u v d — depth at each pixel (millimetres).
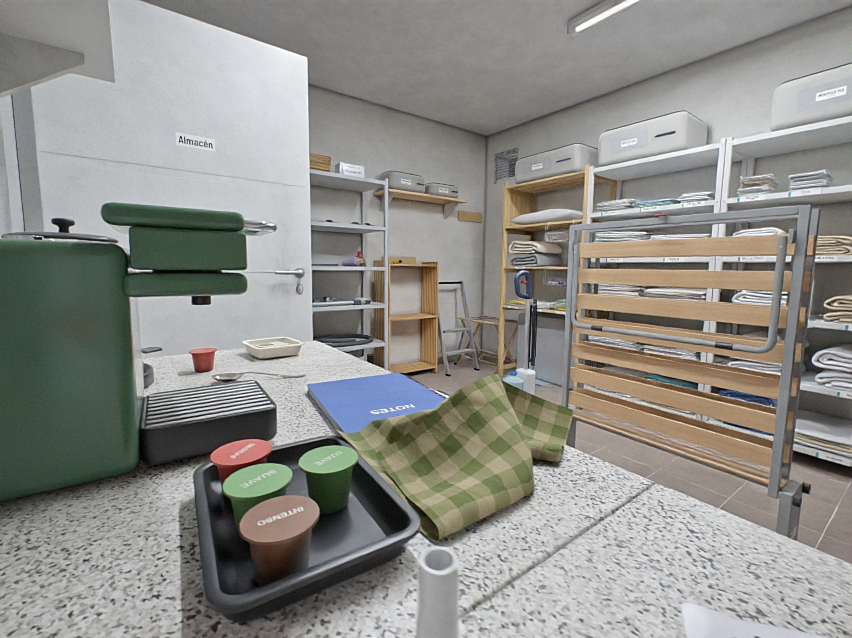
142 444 347
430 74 3114
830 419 2329
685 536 275
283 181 1847
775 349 1241
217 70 1645
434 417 363
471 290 4642
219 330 1740
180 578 232
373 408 481
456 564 112
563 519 292
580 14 2355
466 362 4558
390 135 3815
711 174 2836
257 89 1744
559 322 3638
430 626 110
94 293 308
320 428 449
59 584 227
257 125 1757
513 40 2635
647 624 206
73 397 307
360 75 3145
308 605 215
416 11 2349
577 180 3410
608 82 3210
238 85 1698
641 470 2153
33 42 570
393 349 4067
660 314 1507
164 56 1533
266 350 764
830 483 2045
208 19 2451
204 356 670
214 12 2382
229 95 1679
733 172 2733
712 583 234
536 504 310
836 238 2069
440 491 310
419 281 4182
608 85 3262
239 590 219
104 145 1449
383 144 3779
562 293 3875
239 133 1716
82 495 314
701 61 2847
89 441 315
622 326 1627
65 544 259
